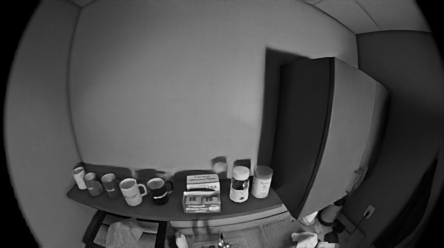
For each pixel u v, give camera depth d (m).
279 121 0.635
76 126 0.450
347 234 0.562
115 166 0.558
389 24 0.248
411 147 0.281
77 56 0.360
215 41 0.515
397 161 0.391
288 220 0.860
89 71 0.411
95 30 0.356
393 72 0.396
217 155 0.649
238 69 0.565
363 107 0.373
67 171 0.356
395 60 0.349
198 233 0.770
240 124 0.631
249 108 0.620
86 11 0.284
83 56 0.375
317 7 0.525
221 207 0.496
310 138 0.428
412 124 0.283
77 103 0.427
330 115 0.339
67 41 0.275
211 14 0.476
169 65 0.505
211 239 0.744
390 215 0.307
